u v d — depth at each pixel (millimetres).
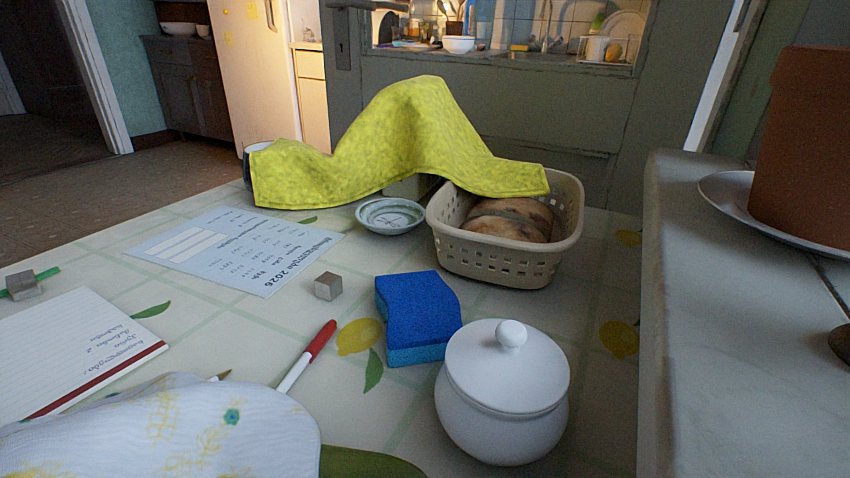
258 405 251
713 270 258
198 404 234
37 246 1864
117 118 2929
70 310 371
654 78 712
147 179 2619
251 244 495
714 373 181
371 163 584
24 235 1946
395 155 593
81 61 2744
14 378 302
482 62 820
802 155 268
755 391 173
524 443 229
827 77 243
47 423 186
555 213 570
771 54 478
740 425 158
